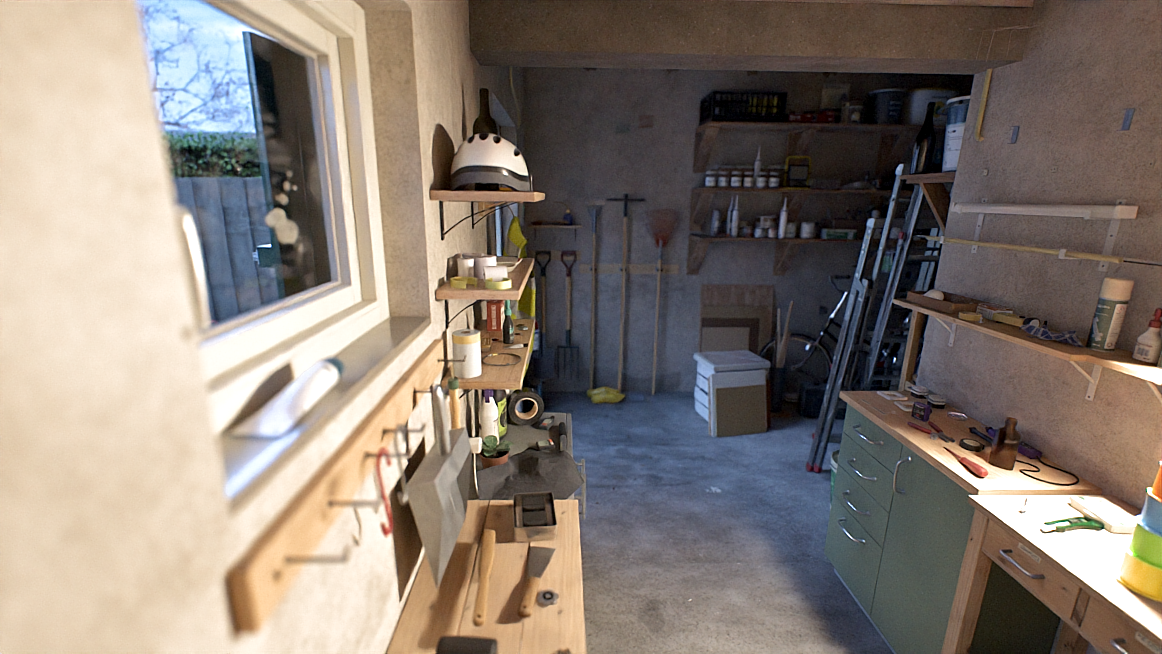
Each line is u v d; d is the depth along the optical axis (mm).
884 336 2686
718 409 3686
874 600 1977
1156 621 994
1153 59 1332
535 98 3926
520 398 1868
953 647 1483
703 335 4330
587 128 3990
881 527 1935
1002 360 1785
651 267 4258
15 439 285
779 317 4053
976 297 1898
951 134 2103
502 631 930
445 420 995
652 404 4271
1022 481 1484
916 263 4281
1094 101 1480
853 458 2117
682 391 4563
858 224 3953
